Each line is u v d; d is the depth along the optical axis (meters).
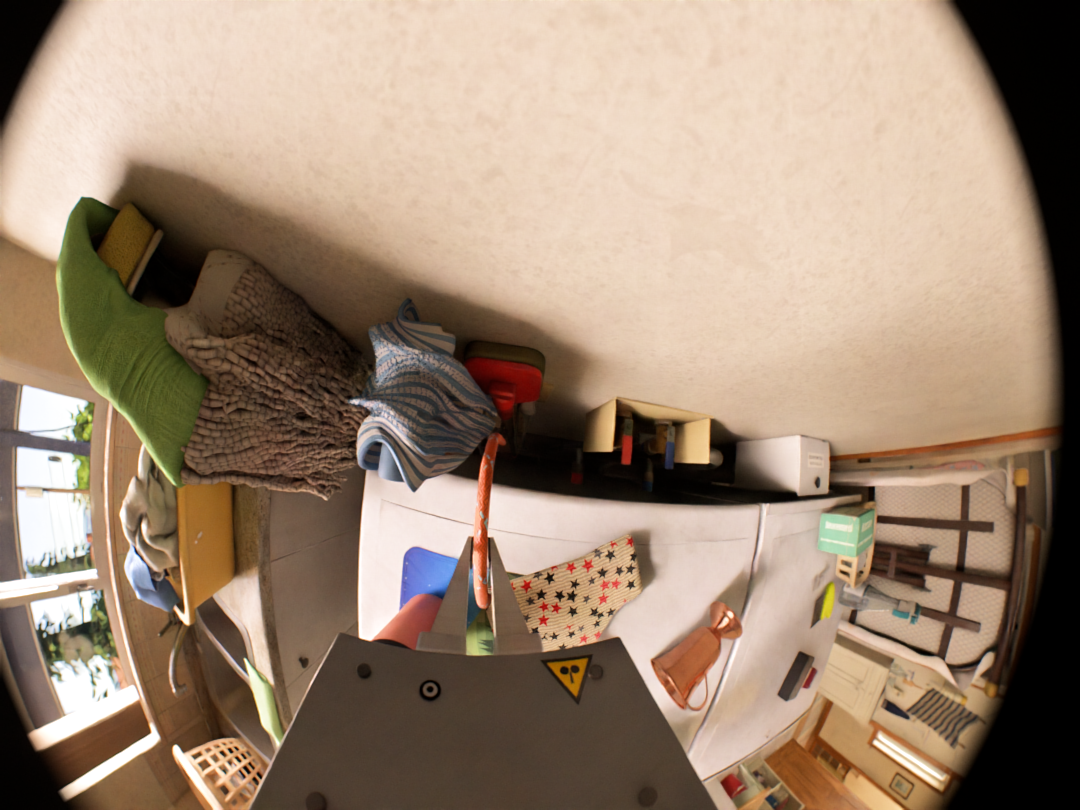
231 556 0.317
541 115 0.059
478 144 0.072
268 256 0.129
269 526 0.382
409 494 0.308
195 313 0.090
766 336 0.122
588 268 0.128
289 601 0.430
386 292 0.184
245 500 0.356
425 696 0.058
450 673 0.070
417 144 0.071
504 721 0.053
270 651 0.301
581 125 0.059
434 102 0.056
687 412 0.348
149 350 0.053
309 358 0.202
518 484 0.379
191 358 0.084
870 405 0.110
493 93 0.053
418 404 0.160
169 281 0.111
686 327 0.152
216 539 0.280
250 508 0.353
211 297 0.097
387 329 0.158
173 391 0.070
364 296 0.192
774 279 0.079
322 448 0.239
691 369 0.212
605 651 0.079
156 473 0.157
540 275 0.143
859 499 0.243
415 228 0.117
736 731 0.190
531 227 0.109
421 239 0.125
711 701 0.234
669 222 0.084
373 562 0.293
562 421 0.699
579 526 0.296
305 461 0.224
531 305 0.177
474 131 0.067
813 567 0.246
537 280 0.148
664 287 0.123
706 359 0.185
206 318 0.099
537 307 0.178
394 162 0.078
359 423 0.272
